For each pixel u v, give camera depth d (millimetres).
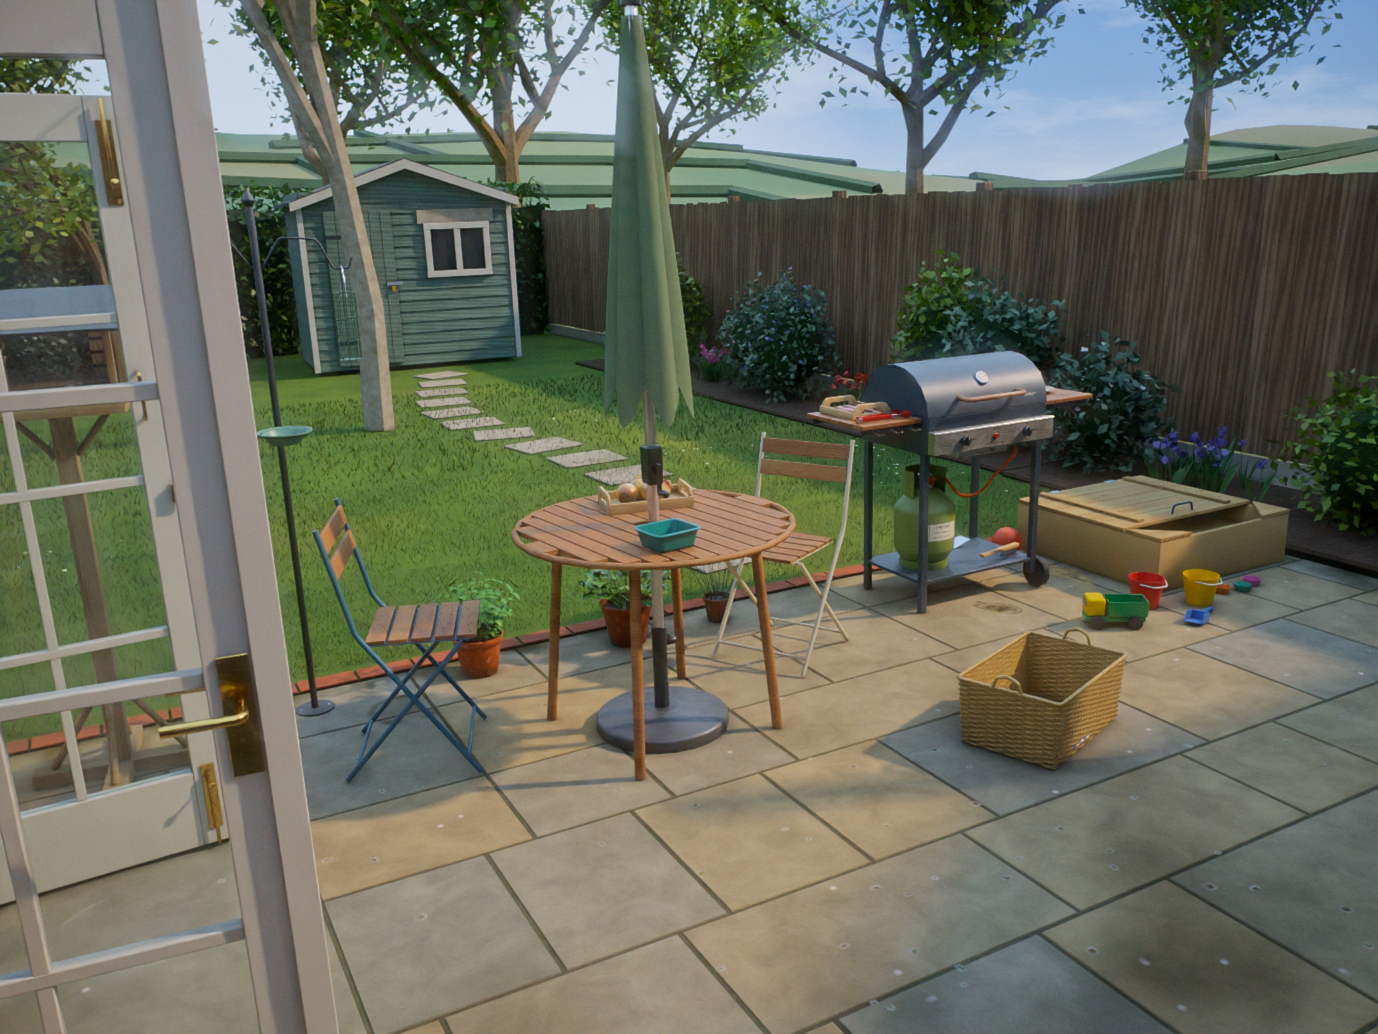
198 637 1621
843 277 10423
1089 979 2584
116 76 1426
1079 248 7932
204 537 1593
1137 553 5125
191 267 1508
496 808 3421
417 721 4034
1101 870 3000
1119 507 5521
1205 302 7118
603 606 4614
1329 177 6299
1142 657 4376
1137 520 5247
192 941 1728
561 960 2713
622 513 3872
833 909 2873
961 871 3017
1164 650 4435
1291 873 2958
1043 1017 2469
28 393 1477
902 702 4053
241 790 1695
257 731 1680
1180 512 5398
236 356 1543
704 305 12813
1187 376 7320
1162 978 2579
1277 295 6678
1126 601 4745
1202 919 2783
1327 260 6385
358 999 2605
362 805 3466
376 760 3752
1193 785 3415
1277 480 6860
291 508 3965
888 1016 2488
